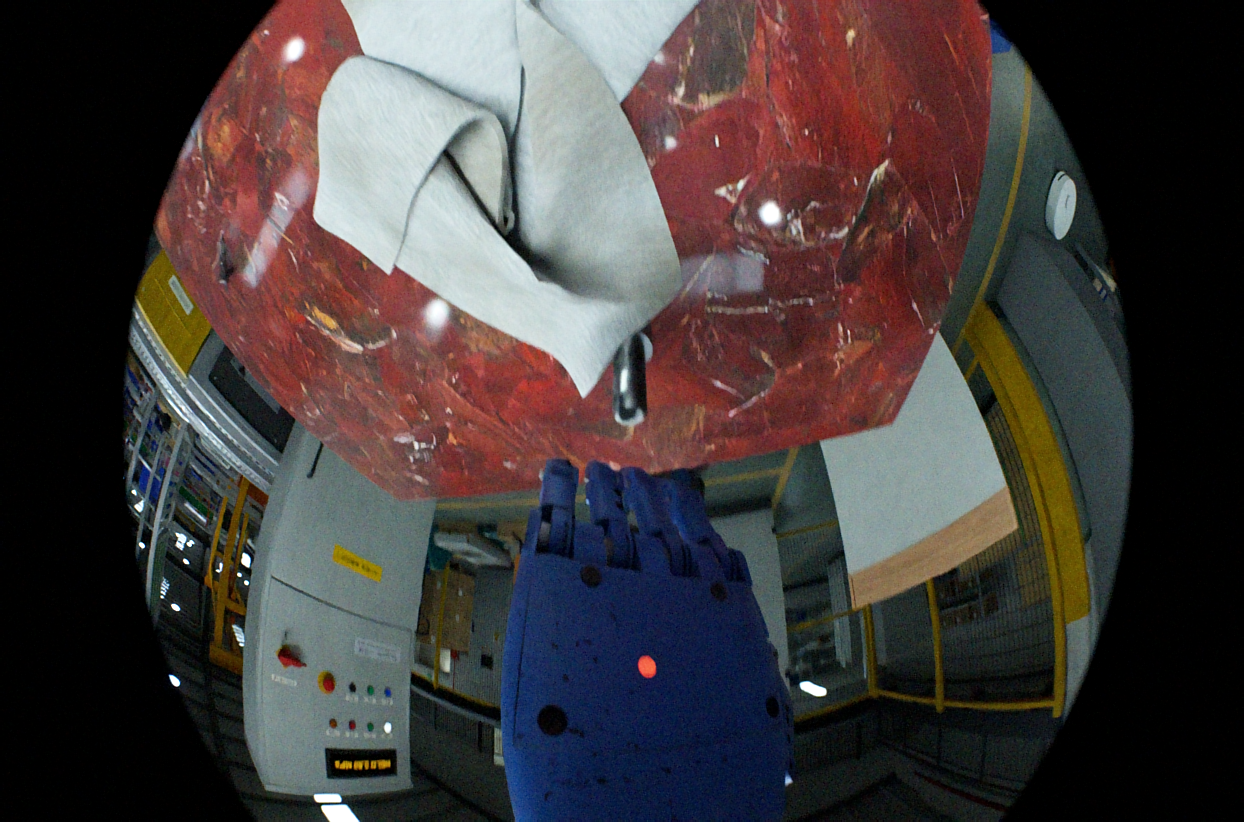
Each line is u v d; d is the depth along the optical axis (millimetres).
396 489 455
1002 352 717
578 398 273
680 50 85
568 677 54
